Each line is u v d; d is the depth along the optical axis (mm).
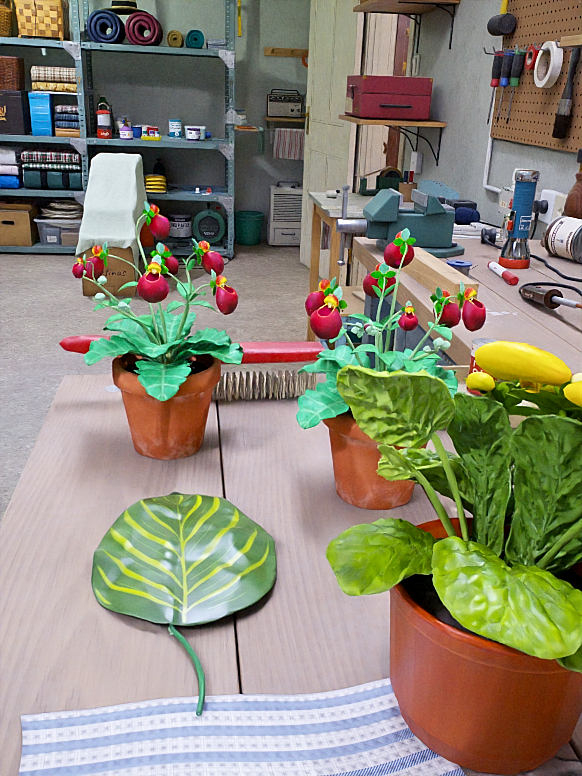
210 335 707
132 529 578
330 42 4752
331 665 474
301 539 603
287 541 600
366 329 548
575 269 1583
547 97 2152
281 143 5929
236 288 4892
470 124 2798
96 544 586
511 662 361
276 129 5893
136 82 5891
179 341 669
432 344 1353
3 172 5345
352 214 3133
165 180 5555
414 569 371
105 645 483
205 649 483
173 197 5508
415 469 388
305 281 5142
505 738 385
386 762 408
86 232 4504
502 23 2344
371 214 1622
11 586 535
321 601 532
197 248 698
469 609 326
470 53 2797
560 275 1512
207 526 583
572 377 347
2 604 517
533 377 347
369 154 4577
